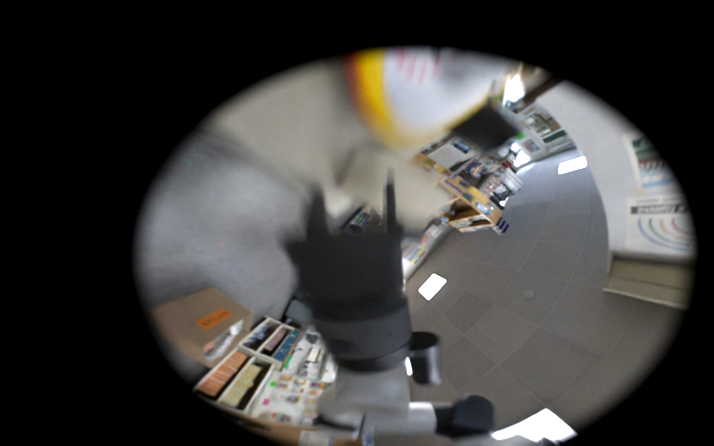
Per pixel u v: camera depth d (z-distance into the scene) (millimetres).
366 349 70
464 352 1165
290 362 1212
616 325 324
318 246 81
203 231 277
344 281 85
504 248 1879
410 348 97
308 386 940
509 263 1629
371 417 100
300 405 563
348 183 139
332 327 66
